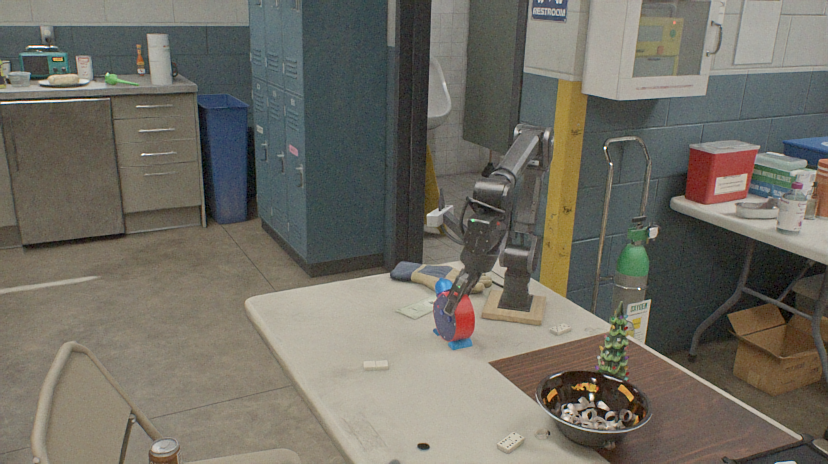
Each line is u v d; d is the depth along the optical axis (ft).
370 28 11.575
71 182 13.263
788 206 7.704
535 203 5.529
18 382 9.015
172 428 8.188
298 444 7.973
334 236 12.434
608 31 7.508
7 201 12.976
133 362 9.566
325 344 5.128
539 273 8.919
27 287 11.757
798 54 9.568
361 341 5.187
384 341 5.198
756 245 10.432
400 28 11.281
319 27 11.174
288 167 12.576
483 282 6.044
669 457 3.989
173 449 4.883
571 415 4.206
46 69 13.772
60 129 12.904
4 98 12.346
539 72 8.402
